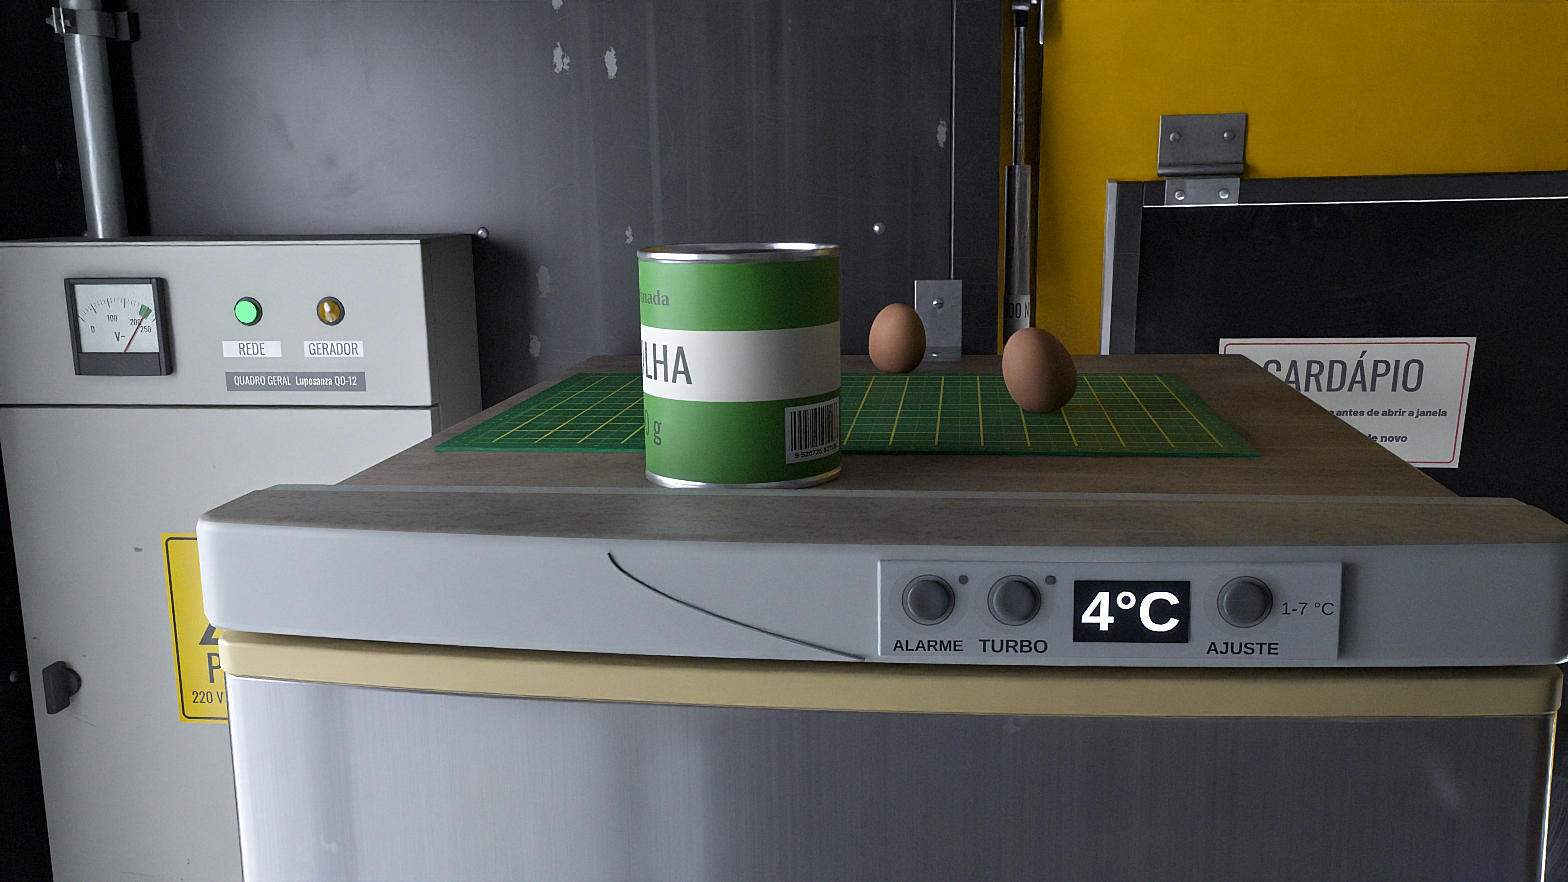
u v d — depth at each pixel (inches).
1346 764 21.22
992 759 21.52
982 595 20.74
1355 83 46.03
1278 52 45.97
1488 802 21.32
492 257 48.91
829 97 46.39
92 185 48.38
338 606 22.67
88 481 47.31
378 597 22.46
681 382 26.44
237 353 45.79
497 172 48.31
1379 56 45.66
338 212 49.31
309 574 22.69
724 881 22.48
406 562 22.23
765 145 46.96
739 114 46.87
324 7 47.98
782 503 23.32
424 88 48.07
